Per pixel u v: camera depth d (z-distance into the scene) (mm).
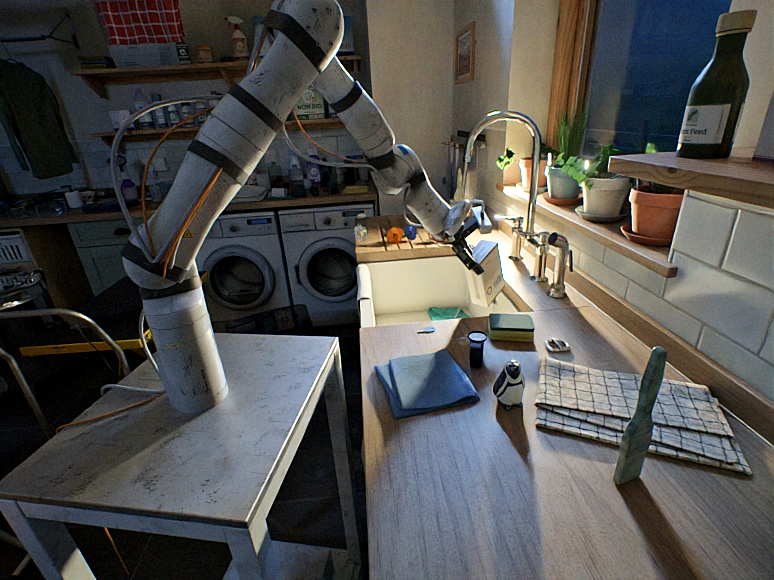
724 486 522
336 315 2757
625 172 544
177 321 631
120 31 1861
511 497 525
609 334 870
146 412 709
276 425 661
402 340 896
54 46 2498
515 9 1351
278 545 1139
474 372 774
